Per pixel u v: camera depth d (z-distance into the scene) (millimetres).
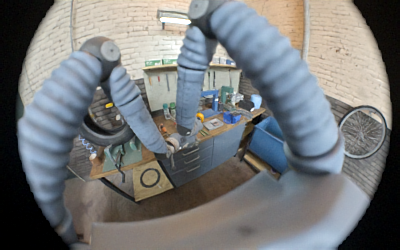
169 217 88
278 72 92
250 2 916
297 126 100
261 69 108
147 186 981
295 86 86
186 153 858
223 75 1526
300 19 528
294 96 89
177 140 496
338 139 66
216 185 1204
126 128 628
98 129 595
